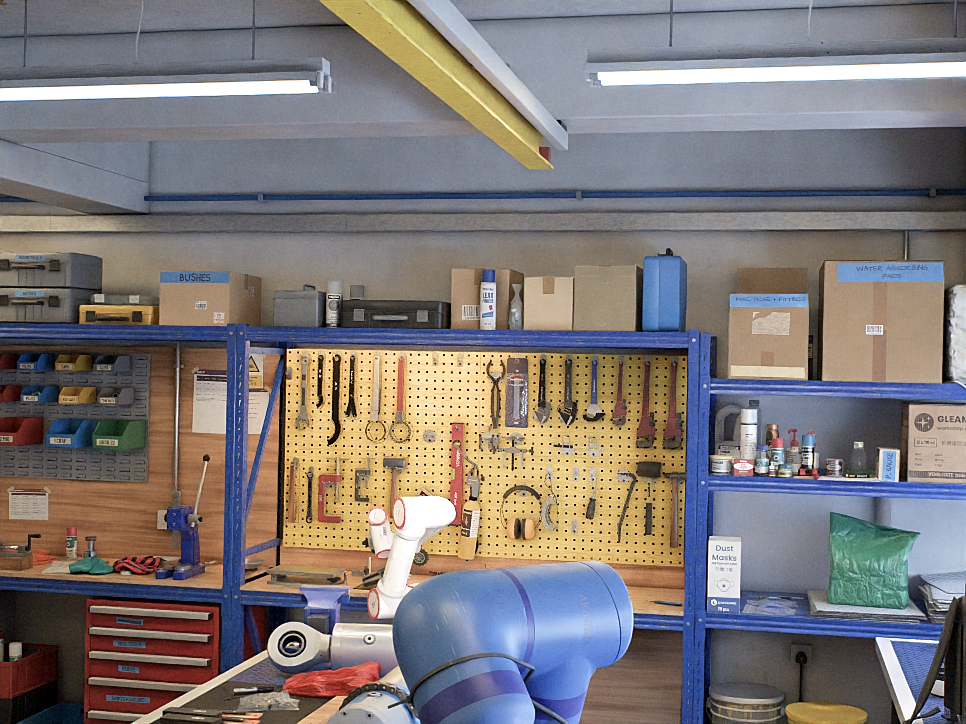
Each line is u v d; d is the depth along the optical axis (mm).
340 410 6181
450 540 6067
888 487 5168
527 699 1346
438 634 1355
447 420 6073
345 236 6287
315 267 6318
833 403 5811
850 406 5796
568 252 6062
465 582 1403
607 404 5918
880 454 5183
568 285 5476
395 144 6238
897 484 5158
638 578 5904
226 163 6416
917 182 5742
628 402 5917
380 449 6140
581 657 1457
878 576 5285
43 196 5863
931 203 5729
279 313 5730
